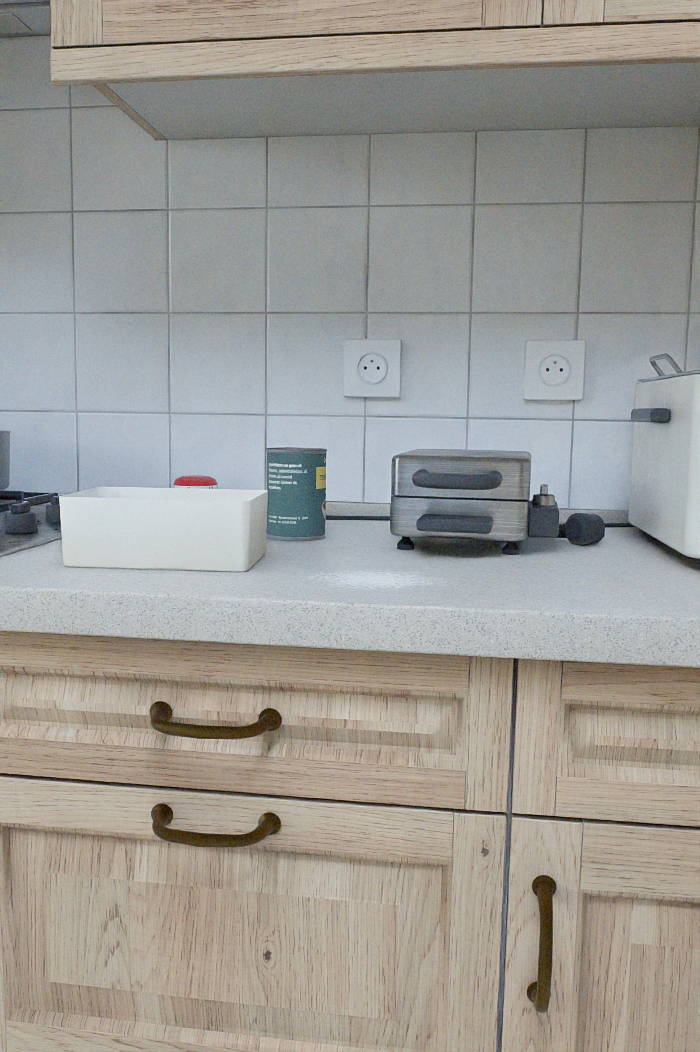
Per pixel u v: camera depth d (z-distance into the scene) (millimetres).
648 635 695
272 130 1243
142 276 1322
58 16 962
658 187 1206
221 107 1151
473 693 746
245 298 1305
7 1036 854
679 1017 757
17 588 767
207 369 1326
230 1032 827
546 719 740
